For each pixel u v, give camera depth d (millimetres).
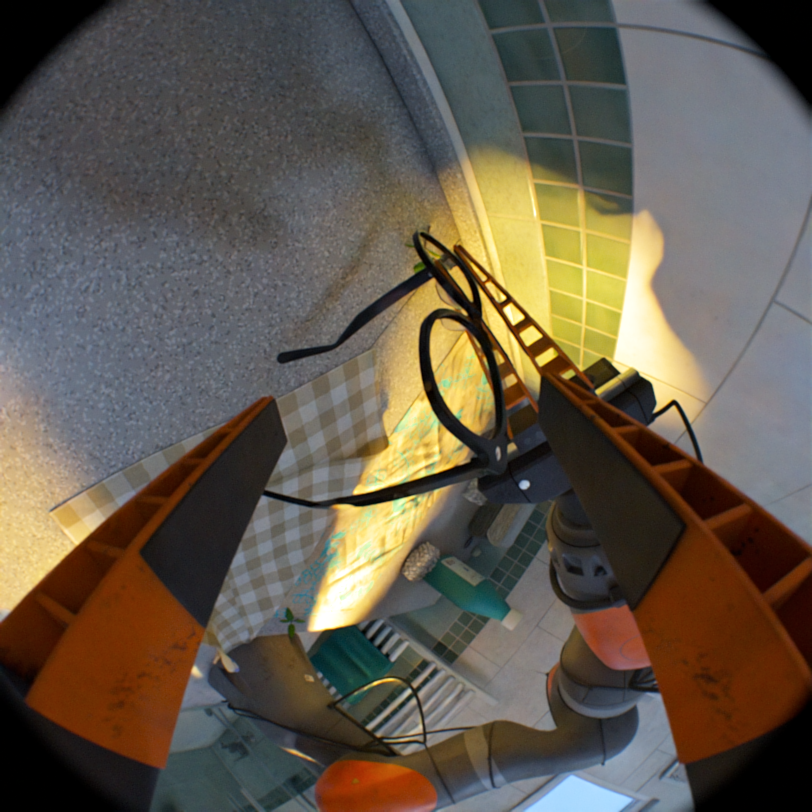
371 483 440
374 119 219
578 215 256
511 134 220
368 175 246
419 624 1059
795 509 263
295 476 327
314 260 250
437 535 735
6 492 105
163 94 101
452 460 609
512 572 1035
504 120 209
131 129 101
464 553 1024
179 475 63
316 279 259
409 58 175
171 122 118
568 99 157
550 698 375
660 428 437
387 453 440
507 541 897
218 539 61
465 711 826
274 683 424
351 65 174
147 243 149
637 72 102
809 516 236
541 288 384
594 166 199
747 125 73
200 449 70
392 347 365
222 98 131
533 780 570
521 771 263
